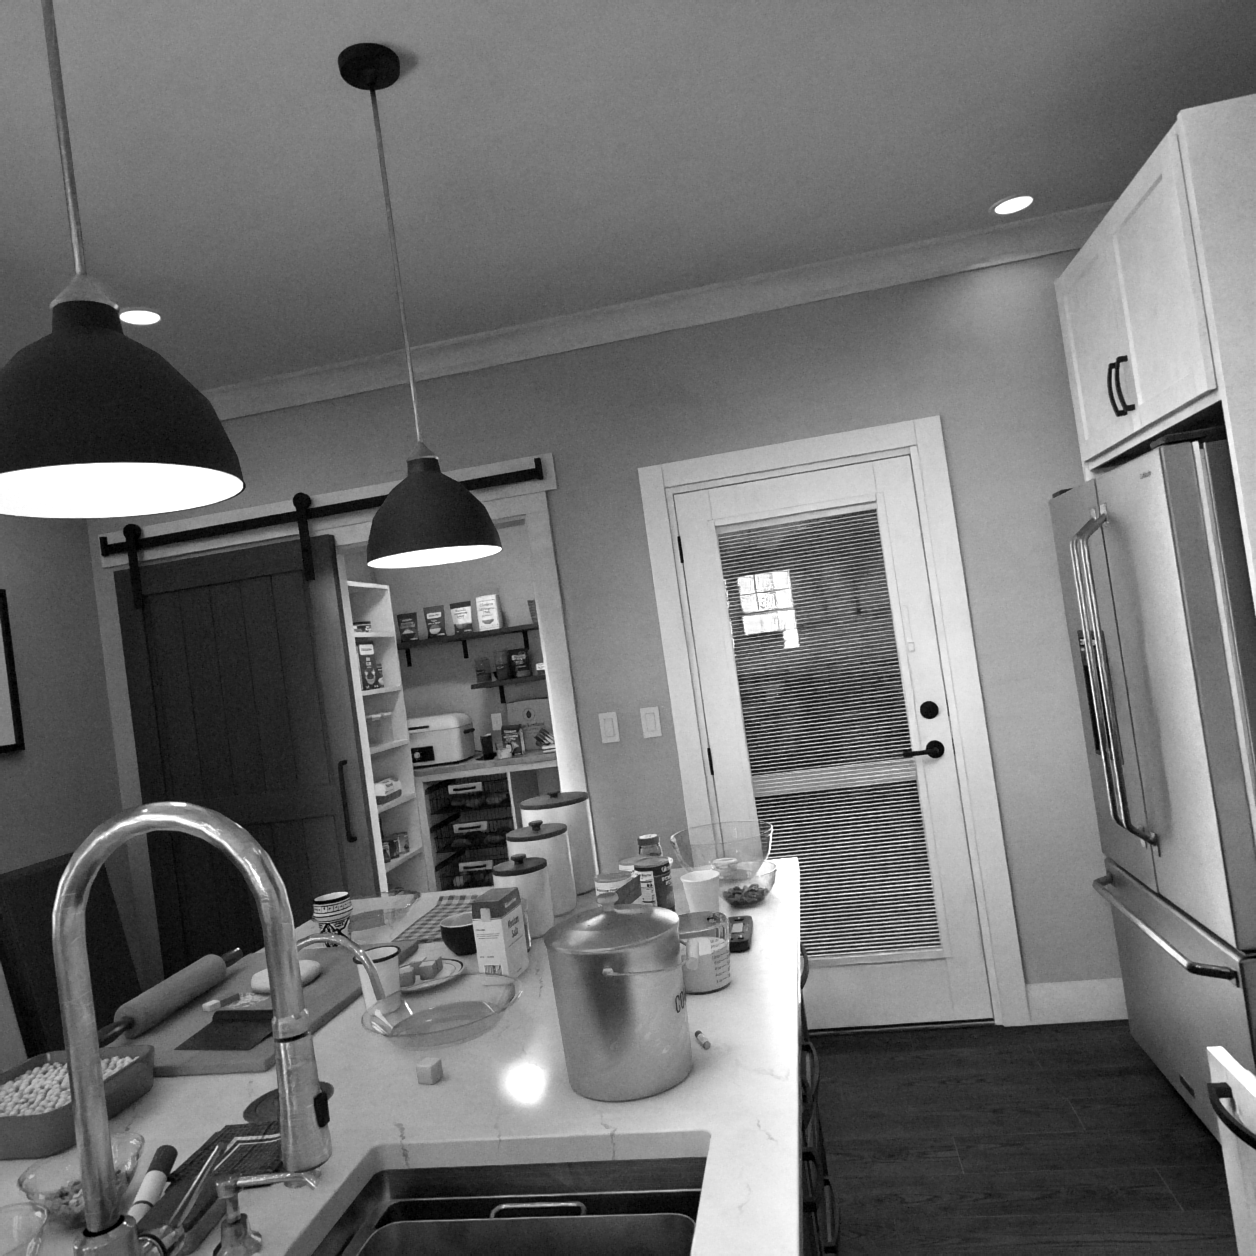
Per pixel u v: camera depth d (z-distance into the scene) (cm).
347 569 624.1
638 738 353.1
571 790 355.9
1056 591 326.5
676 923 124.2
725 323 347.4
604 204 268.1
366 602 599.0
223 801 376.6
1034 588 327.8
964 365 332.1
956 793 332.8
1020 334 328.7
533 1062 133.7
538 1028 145.9
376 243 272.4
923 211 302.8
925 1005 334.7
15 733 343.3
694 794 347.5
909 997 335.7
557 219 273.2
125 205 233.8
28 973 315.1
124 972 353.5
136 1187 113.8
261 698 374.9
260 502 381.4
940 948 336.5
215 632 378.6
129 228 245.0
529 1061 134.2
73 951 81.1
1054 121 256.7
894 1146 263.7
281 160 223.8
